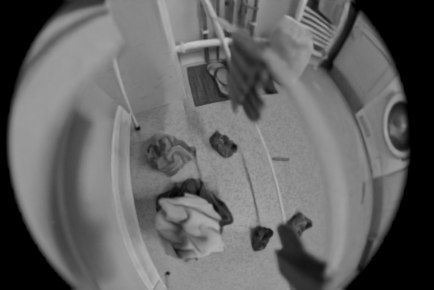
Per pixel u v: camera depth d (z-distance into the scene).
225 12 0.322
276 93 0.483
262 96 0.119
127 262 0.159
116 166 0.313
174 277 0.222
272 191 0.341
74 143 0.162
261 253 0.256
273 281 0.177
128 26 0.145
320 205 0.290
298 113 0.444
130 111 0.332
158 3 0.121
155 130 0.443
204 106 0.470
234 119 0.442
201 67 0.564
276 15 0.305
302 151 0.381
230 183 0.362
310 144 0.388
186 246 0.188
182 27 0.373
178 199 0.238
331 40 0.283
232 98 0.167
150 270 0.205
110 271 0.082
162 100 0.459
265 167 0.372
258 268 0.227
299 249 0.062
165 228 0.198
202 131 0.431
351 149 0.351
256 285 0.183
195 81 0.523
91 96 0.232
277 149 0.392
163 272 0.230
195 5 0.271
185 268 0.246
